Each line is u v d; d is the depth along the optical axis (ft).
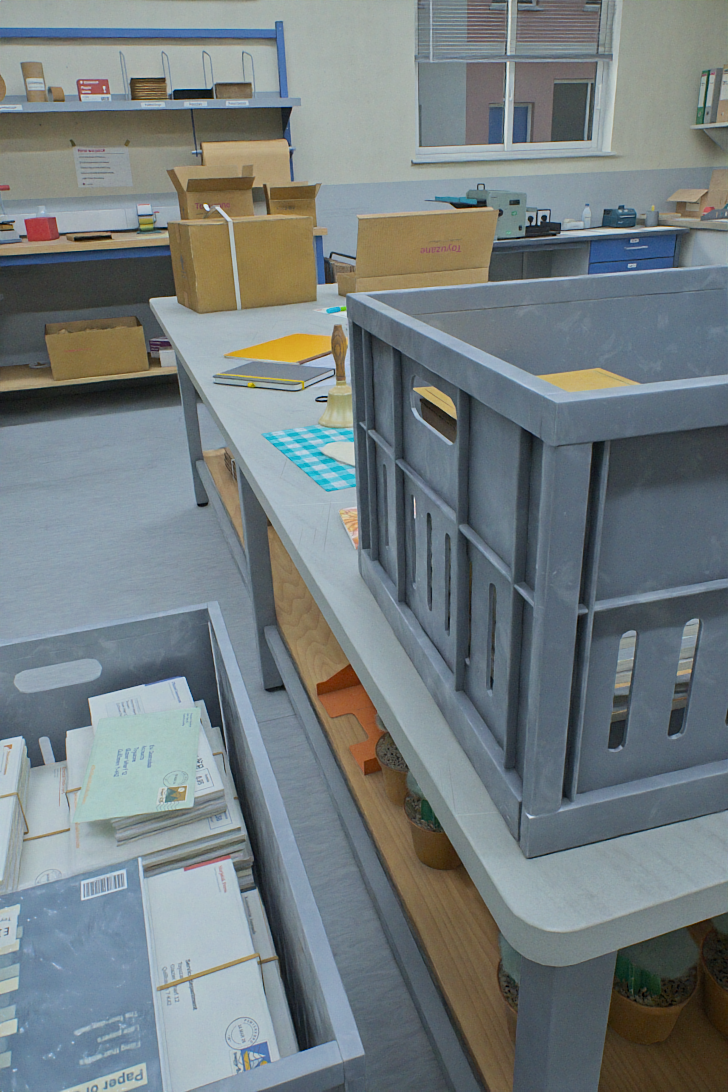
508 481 1.465
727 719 1.881
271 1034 1.953
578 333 2.511
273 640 5.997
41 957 2.149
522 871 1.536
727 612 1.475
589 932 1.431
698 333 2.621
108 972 2.100
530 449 1.346
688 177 18.293
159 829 2.584
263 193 15.654
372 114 15.694
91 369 13.967
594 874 1.523
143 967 2.110
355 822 4.282
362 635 2.344
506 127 16.944
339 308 7.794
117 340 13.928
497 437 1.485
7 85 13.719
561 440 1.195
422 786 1.867
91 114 14.260
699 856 1.552
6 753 2.942
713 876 1.508
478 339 2.433
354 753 4.682
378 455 2.359
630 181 17.899
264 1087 1.509
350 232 16.461
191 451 9.863
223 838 2.607
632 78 16.991
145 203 15.089
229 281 8.115
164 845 2.541
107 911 2.277
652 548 1.369
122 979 2.080
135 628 3.147
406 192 16.488
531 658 1.407
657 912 1.472
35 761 3.248
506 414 1.344
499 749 1.693
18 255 12.757
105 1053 1.905
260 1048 1.921
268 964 2.315
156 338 15.373
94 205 14.842
